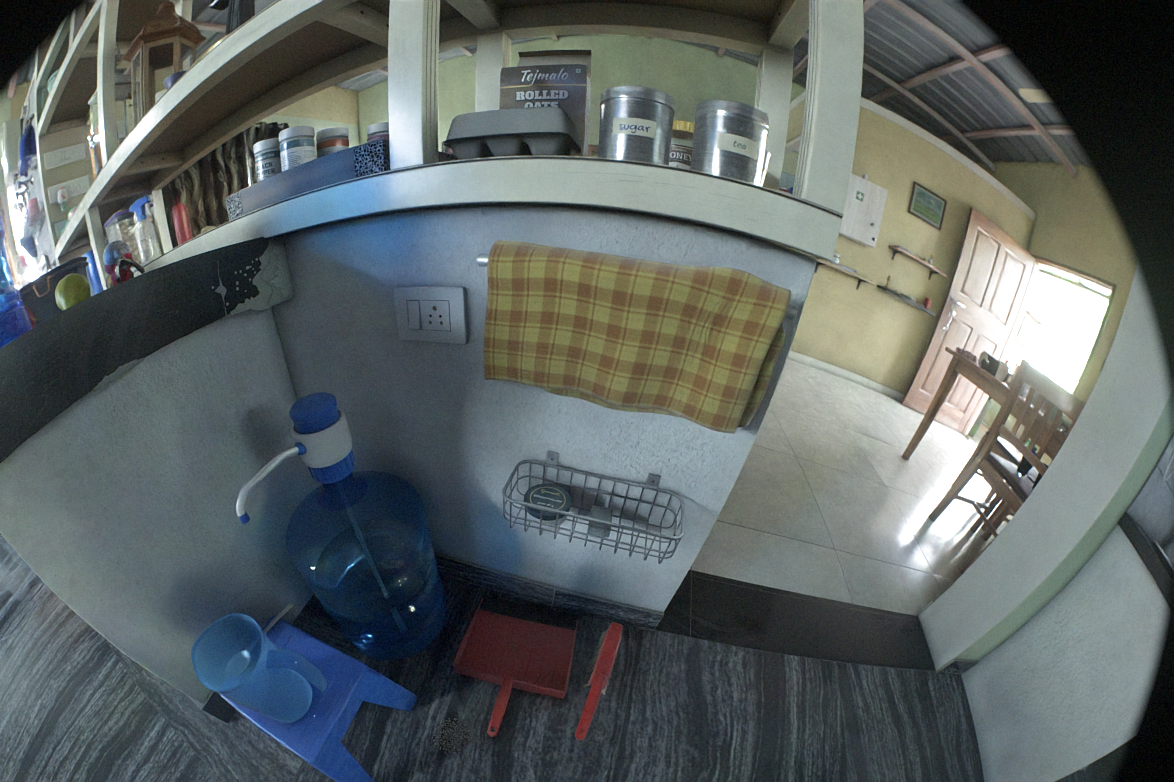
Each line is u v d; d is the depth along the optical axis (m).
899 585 0.865
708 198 0.266
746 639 0.788
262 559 0.674
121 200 0.573
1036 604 0.330
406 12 0.174
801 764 0.530
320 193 0.358
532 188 0.312
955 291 1.454
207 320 0.384
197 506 0.498
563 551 0.736
